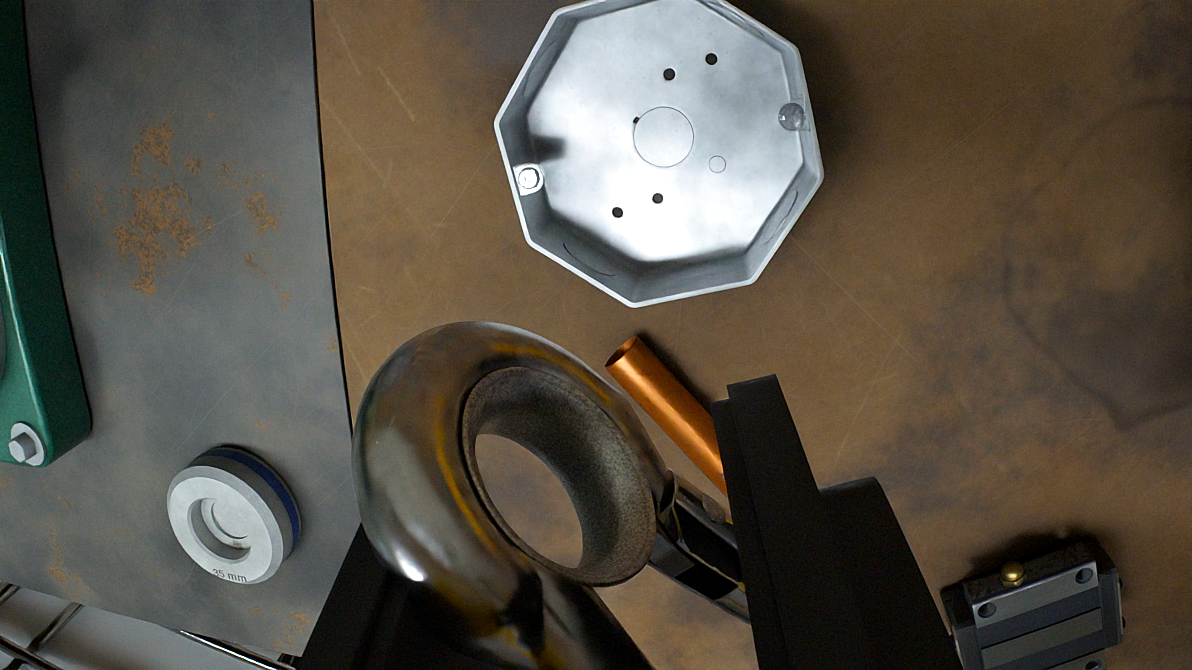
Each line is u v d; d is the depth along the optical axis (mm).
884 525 62
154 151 312
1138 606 313
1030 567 292
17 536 422
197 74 296
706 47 262
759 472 61
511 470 337
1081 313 273
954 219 270
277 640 404
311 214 310
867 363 295
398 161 297
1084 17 235
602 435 86
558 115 279
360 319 324
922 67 253
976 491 306
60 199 329
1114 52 237
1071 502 301
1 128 294
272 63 290
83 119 312
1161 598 310
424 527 62
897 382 296
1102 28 235
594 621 66
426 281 313
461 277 310
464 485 66
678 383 300
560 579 66
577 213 291
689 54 264
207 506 359
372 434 66
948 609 310
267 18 284
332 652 55
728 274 265
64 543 413
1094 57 239
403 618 59
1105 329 273
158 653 1232
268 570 353
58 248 339
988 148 259
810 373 300
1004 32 243
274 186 309
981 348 285
